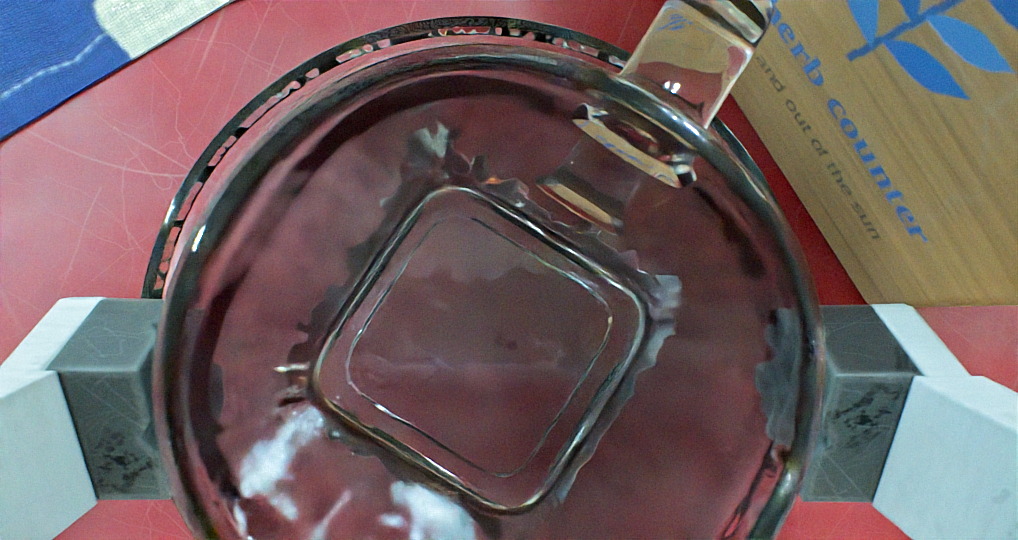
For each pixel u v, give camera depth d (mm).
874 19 120
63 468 84
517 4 179
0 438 77
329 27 177
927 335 90
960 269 138
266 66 176
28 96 171
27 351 84
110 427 85
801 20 138
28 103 171
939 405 81
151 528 170
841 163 154
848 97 139
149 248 173
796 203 181
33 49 172
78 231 172
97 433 85
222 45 175
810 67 143
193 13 174
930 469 84
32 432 80
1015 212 117
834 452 88
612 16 180
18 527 81
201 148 174
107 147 173
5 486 79
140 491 89
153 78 174
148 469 88
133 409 84
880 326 92
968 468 80
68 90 172
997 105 107
